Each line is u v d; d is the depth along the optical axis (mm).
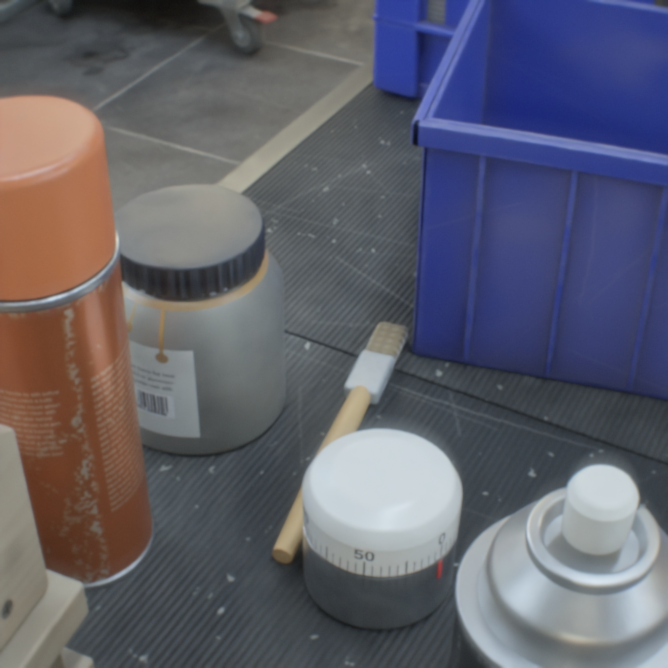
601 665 287
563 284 572
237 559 516
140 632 484
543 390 603
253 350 540
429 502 460
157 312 521
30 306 408
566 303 579
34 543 410
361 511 456
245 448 570
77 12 2905
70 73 2630
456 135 536
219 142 2377
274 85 2573
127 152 2348
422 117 542
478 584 311
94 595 499
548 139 530
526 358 605
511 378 611
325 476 470
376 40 826
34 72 2639
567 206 543
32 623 415
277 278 550
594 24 667
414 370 615
